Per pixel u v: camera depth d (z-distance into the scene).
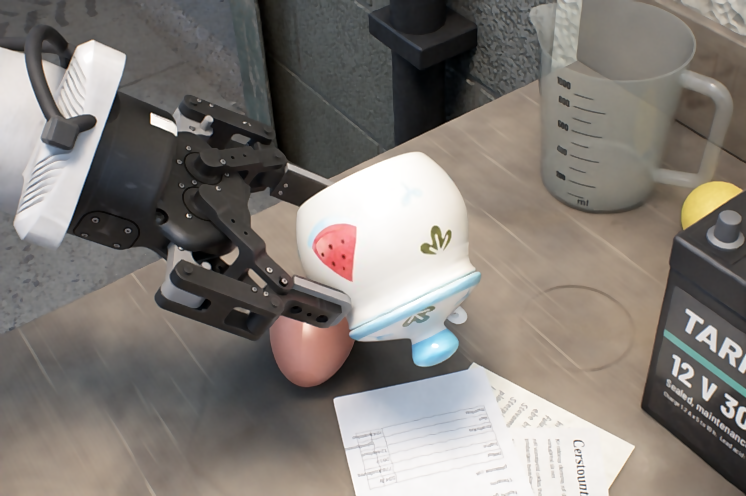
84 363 0.693
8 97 0.447
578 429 0.634
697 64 0.826
